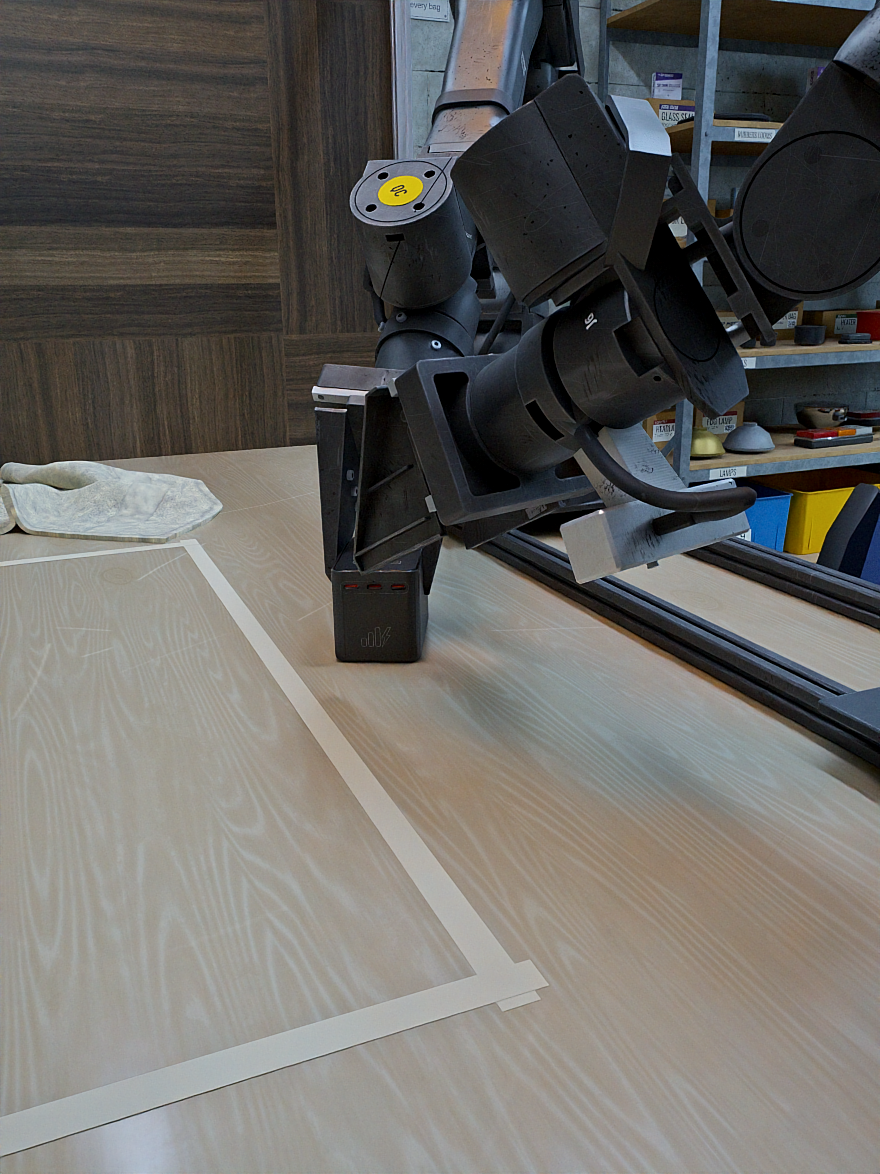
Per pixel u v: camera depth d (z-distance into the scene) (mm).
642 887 348
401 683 526
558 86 357
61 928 330
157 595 678
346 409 561
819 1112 255
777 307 409
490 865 362
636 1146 245
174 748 456
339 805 404
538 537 818
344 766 436
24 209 1091
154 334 1179
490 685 522
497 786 418
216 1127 252
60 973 309
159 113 1119
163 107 1119
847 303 4080
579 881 352
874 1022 285
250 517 899
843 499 3650
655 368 369
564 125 360
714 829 384
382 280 581
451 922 330
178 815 399
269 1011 291
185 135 1135
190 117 1132
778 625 606
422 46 3148
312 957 314
